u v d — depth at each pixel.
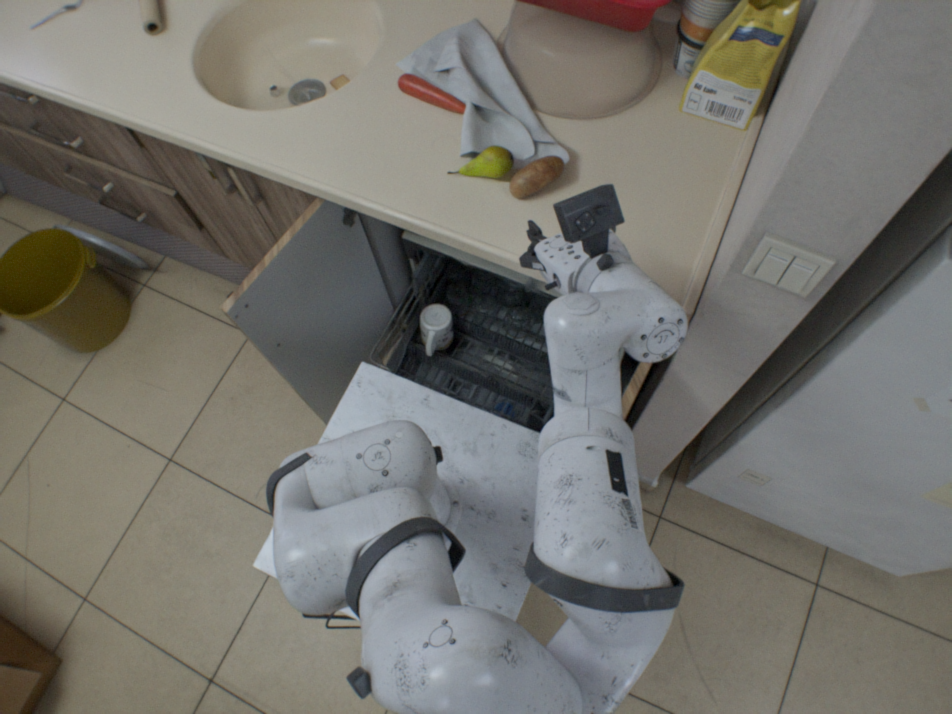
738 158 1.087
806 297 0.757
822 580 1.650
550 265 0.786
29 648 1.589
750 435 1.230
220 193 1.535
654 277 1.037
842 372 0.902
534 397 1.541
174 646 1.654
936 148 0.506
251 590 1.707
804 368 1.020
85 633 1.672
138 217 1.930
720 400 1.101
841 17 0.569
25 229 2.242
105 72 1.299
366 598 0.506
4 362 2.022
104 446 1.890
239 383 1.954
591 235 0.709
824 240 0.661
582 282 0.737
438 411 0.998
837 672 1.556
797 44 1.013
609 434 0.518
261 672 1.622
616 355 0.660
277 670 1.623
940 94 0.464
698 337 0.952
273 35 1.481
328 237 1.254
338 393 1.663
